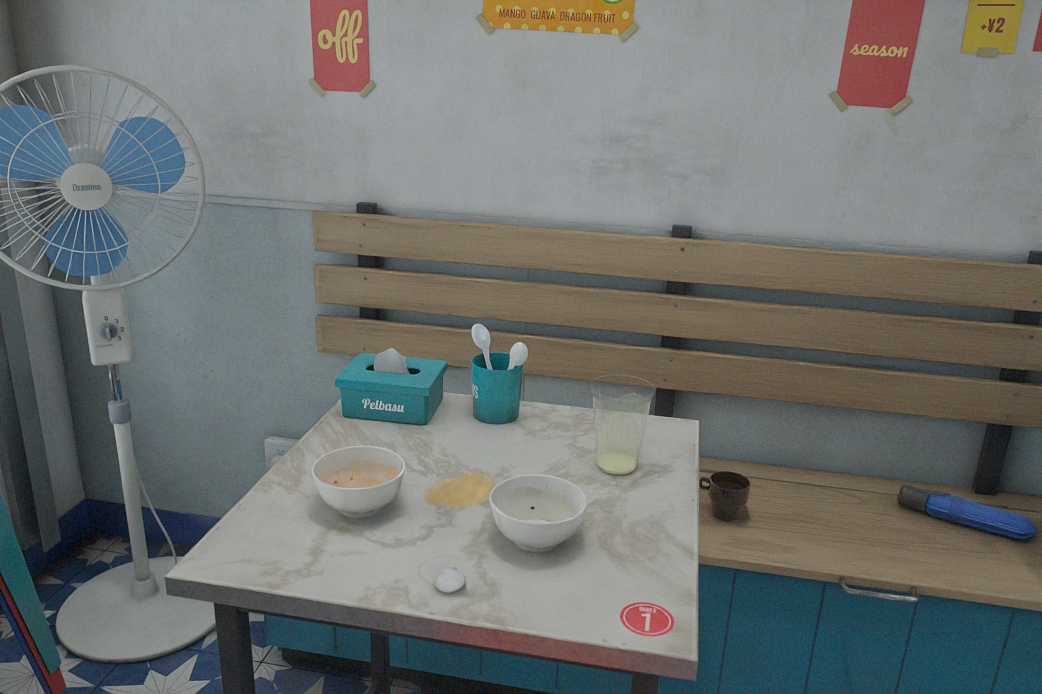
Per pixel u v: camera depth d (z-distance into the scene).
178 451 2.251
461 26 1.757
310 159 1.915
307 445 1.309
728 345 1.866
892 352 1.748
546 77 1.757
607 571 1.030
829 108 1.672
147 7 1.873
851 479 1.875
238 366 2.128
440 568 1.025
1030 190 1.651
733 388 1.840
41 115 1.612
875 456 1.884
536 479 1.123
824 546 1.625
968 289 1.679
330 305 2.023
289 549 1.051
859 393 1.790
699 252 1.758
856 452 1.890
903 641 1.587
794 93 1.676
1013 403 1.735
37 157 1.646
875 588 1.563
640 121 1.750
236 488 2.254
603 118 1.762
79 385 2.243
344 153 1.895
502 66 1.767
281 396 2.133
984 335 1.702
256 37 1.848
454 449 1.313
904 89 1.634
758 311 1.774
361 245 1.897
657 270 1.787
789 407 1.886
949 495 1.718
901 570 1.560
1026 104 1.604
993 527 1.669
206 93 1.912
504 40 1.749
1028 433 1.802
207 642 1.987
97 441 2.293
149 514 2.335
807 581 1.585
